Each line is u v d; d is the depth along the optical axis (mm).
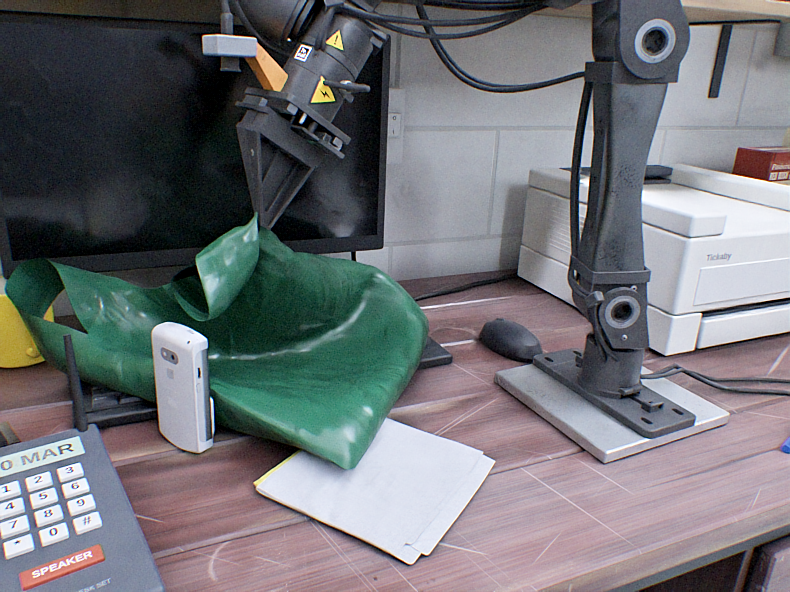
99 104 751
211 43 530
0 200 742
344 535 521
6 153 729
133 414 659
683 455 651
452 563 497
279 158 597
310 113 551
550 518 552
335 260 759
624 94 602
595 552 515
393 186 1090
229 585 467
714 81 1299
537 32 1106
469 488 578
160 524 524
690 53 1257
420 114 1067
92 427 563
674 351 869
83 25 719
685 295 841
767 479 619
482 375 799
